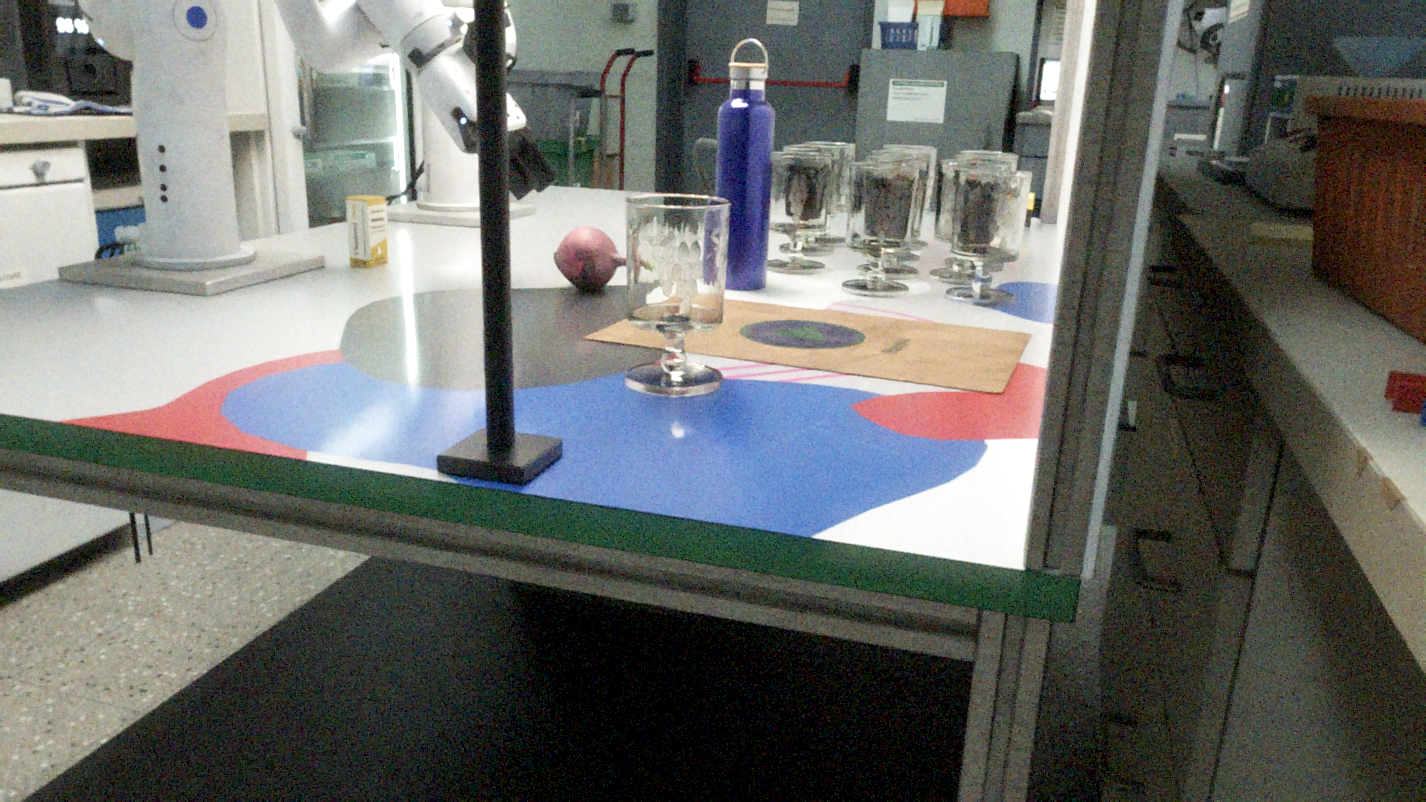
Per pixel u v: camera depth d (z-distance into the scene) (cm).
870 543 58.5
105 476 74.7
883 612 61.1
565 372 89.3
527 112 395.5
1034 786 161.9
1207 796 75.9
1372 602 68.6
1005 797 61.1
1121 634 148.7
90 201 209.4
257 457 69.0
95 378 83.3
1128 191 49.5
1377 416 42.0
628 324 106.4
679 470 68.3
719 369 91.9
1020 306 122.1
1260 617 71.1
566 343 98.8
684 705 138.9
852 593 60.4
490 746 129.1
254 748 127.2
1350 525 38.2
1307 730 72.2
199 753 126.0
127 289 114.9
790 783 124.3
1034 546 55.5
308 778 122.3
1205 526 81.5
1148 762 94.8
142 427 72.7
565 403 81.1
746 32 541.1
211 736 129.2
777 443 73.9
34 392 79.3
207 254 120.2
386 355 92.6
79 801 117.2
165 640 193.9
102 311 104.8
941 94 451.1
